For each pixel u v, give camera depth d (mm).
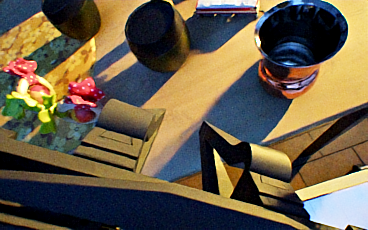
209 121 305
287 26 239
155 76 364
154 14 297
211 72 333
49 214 69
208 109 312
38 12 559
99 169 61
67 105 305
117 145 72
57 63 458
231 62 328
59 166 57
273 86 252
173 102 335
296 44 255
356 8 298
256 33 217
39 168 57
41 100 381
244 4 331
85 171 58
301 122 267
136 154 71
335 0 312
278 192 79
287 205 75
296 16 227
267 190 78
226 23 358
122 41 420
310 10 216
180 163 296
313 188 735
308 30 233
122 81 383
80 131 370
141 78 372
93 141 70
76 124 379
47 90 391
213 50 346
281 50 283
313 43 237
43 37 509
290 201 77
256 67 312
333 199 326
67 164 58
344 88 266
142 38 288
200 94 325
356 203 316
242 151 96
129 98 364
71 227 64
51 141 383
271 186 82
